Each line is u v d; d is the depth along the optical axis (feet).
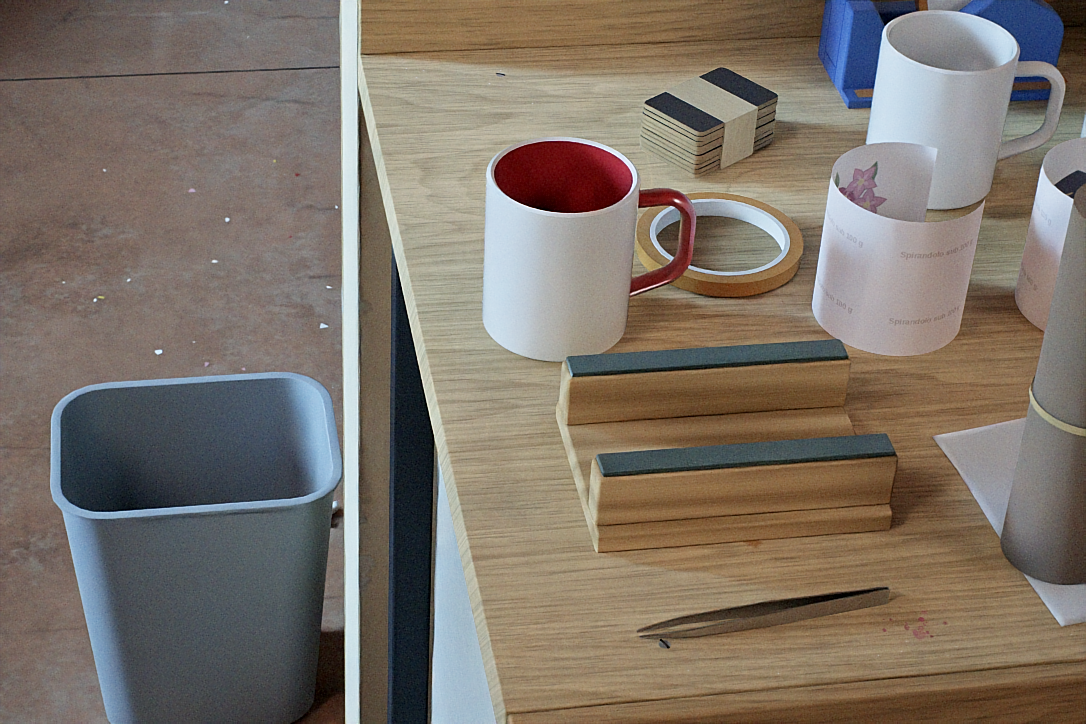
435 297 3.979
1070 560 3.375
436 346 3.854
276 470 6.948
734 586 3.374
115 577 6.365
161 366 8.475
